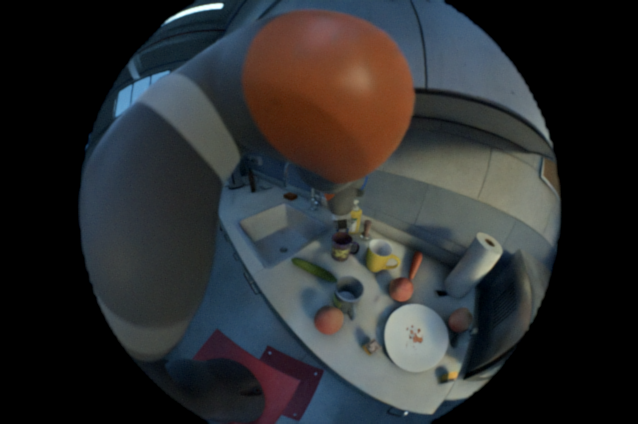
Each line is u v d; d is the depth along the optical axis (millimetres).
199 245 60
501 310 150
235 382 151
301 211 883
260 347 781
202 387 69
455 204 413
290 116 59
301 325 323
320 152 80
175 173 51
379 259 429
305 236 928
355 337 291
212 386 89
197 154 71
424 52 132
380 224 676
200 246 61
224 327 865
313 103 52
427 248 529
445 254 472
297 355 760
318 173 126
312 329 314
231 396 101
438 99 184
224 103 65
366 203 717
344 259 529
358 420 254
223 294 1153
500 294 198
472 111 169
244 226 807
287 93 50
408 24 106
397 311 328
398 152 515
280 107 56
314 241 642
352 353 253
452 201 419
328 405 406
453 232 442
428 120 386
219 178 99
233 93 57
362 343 274
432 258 515
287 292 416
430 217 503
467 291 298
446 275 425
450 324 241
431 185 464
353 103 52
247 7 606
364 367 216
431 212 494
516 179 203
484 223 337
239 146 110
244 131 80
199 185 70
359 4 120
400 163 526
